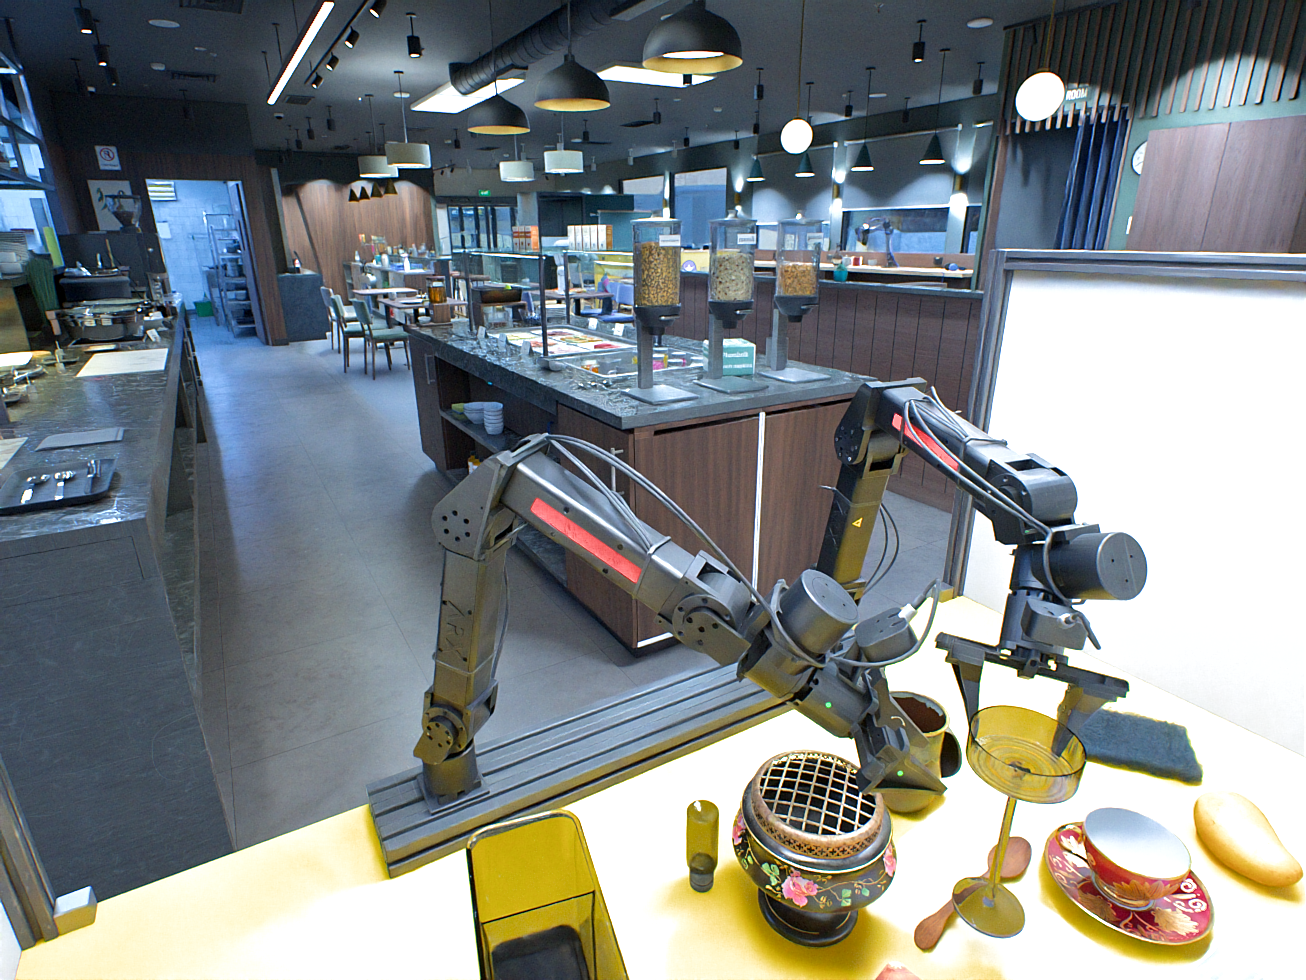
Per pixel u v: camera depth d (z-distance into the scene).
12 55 6.510
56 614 1.411
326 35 5.969
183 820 1.653
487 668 0.805
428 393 4.295
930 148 6.916
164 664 1.537
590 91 3.070
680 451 2.330
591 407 2.344
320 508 4.046
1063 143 6.722
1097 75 5.541
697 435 2.346
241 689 2.441
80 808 1.534
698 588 0.639
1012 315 1.206
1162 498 1.058
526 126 3.930
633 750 0.931
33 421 2.201
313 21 4.215
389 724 2.259
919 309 3.806
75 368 3.081
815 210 11.713
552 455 3.248
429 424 4.416
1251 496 0.963
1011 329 1.212
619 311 9.215
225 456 5.018
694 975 0.690
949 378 3.727
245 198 9.294
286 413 6.207
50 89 8.025
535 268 14.831
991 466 0.741
